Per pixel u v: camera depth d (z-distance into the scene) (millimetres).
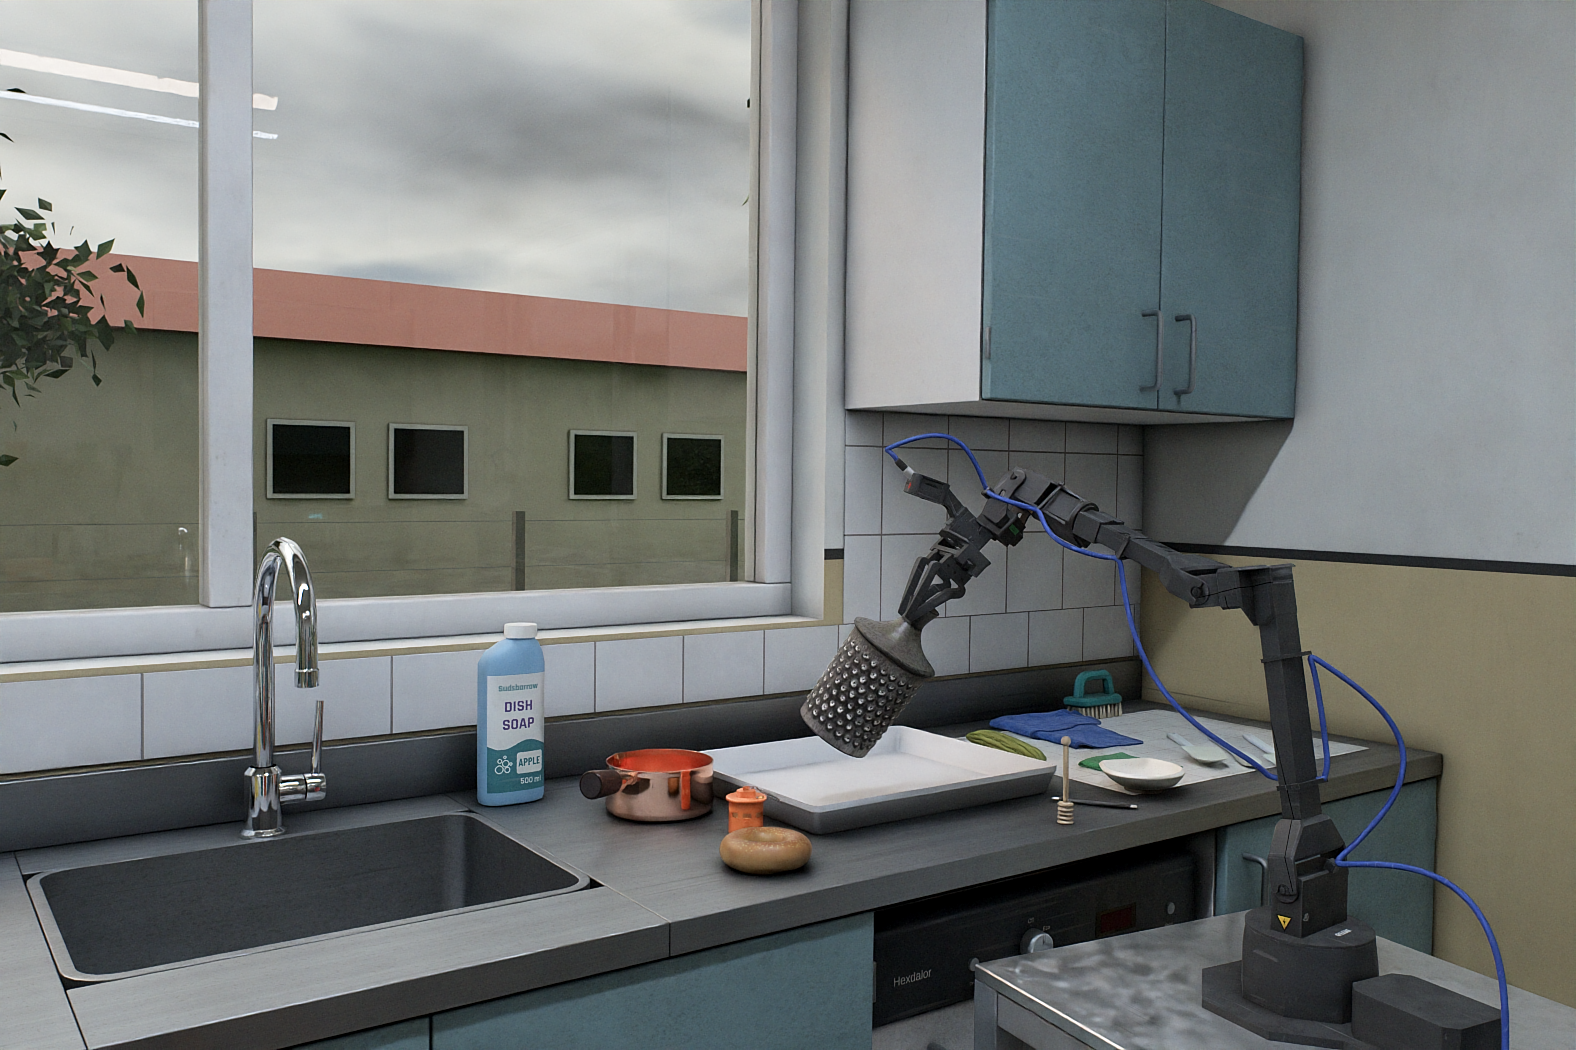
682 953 1264
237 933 1498
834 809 1562
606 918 1261
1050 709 2439
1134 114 2028
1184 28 2092
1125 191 2022
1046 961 1416
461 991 1131
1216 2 2447
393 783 1709
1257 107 2211
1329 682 2268
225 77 1662
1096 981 1361
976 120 1878
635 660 1932
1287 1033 1216
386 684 1714
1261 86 2216
